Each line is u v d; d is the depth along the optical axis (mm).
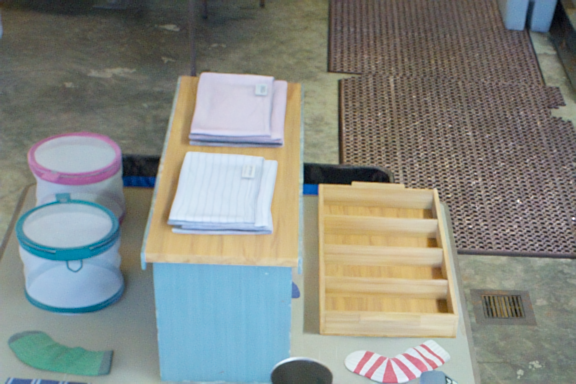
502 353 3701
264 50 5368
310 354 2180
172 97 4870
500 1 6072
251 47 5377
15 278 2262
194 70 5004
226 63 5204
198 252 1908
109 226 2185
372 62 5389
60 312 2183
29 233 2133
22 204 2479
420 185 4497
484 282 4021
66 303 2177
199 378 2072
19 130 4486
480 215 4366
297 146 2245
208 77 2363
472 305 3899
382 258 2431
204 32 5448
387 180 3199
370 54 5452
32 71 4903
